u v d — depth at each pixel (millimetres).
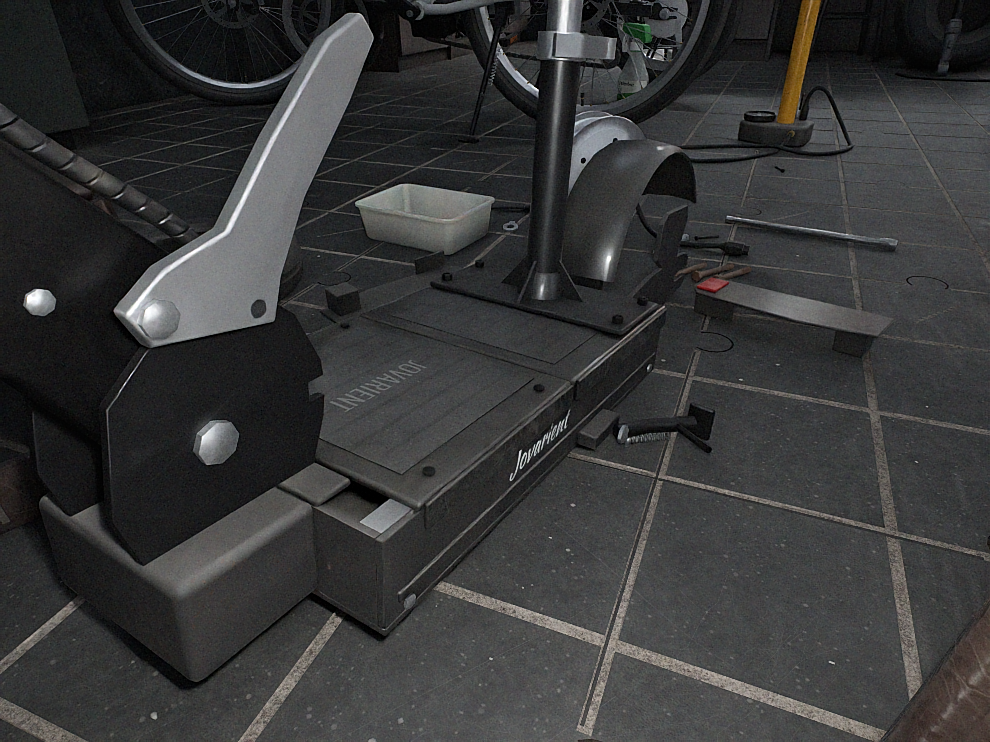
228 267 276
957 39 2440
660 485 525
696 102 2057
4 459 564
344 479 362
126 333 268
